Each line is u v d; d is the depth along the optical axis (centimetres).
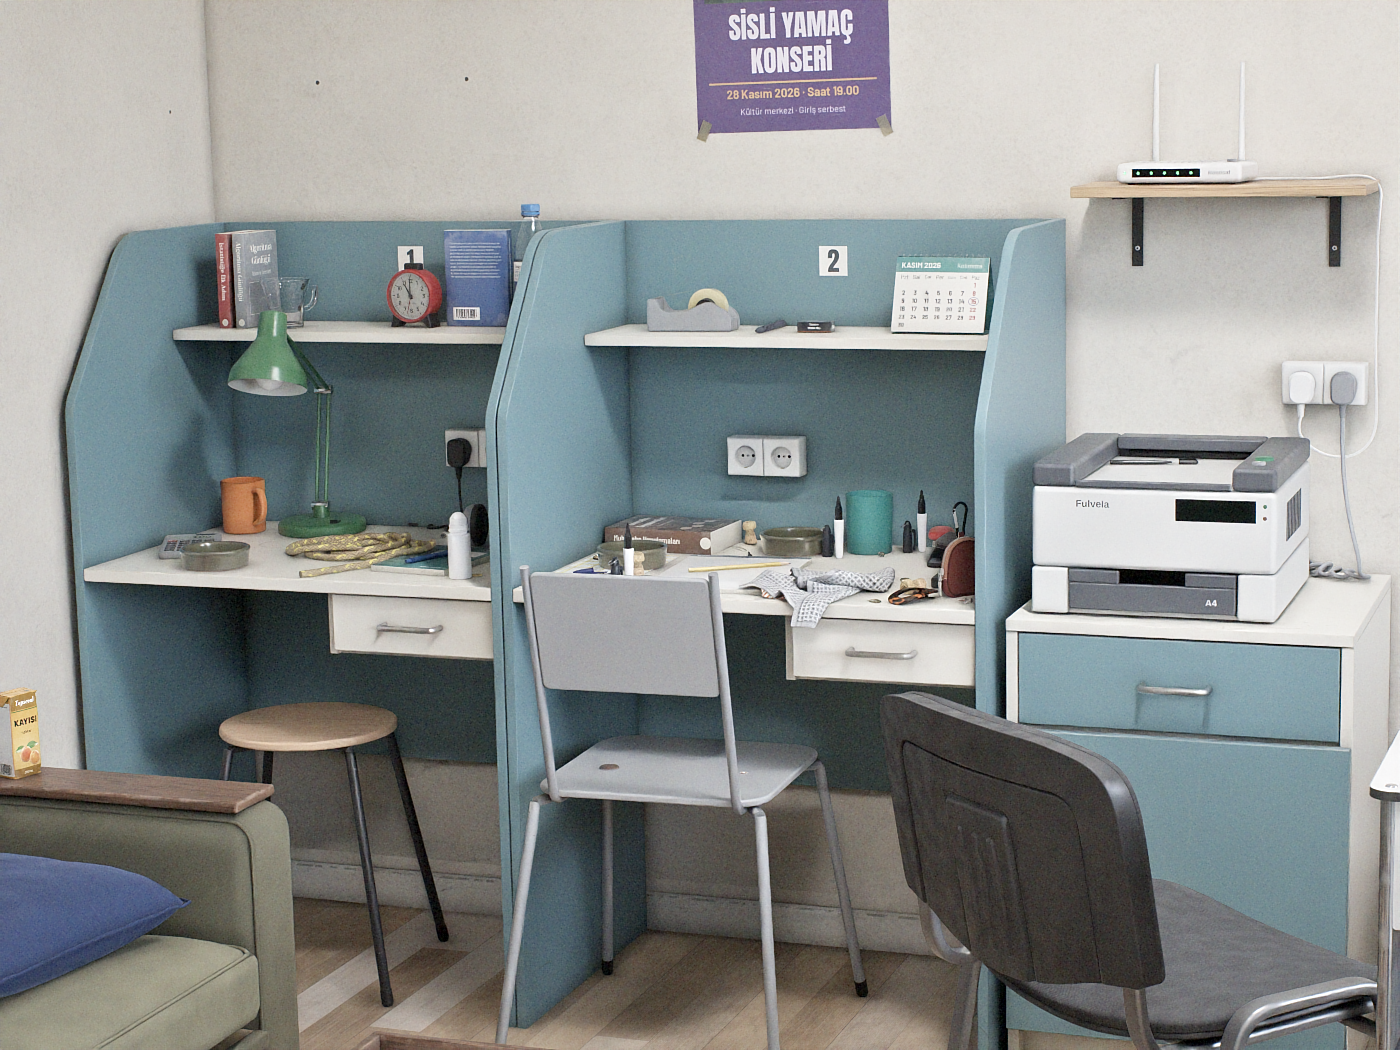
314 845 521.2
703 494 478.2
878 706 473.2
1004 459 415.4
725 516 477.4
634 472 482.1
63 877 343.9
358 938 496.5
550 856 453.6
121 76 475.2
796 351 467.9
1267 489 399.5
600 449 468.1
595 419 465.4
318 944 493.6
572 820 462.1
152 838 361.2
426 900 513.2
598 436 467.0
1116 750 407.6
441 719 503.6
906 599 414.2
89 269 467.9
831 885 485.2
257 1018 361.2
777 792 421.1
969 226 453.8
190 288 492.2
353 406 499.4
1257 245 441.0
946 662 412.7
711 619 402.3
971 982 347.6
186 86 495.7
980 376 457.3
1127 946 299.0
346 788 516.7
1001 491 414.4
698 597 401.3
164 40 488.1
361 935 498.3
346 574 451.3
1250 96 437.6
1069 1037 422.8
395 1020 452.5
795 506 472.6
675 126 472.3
